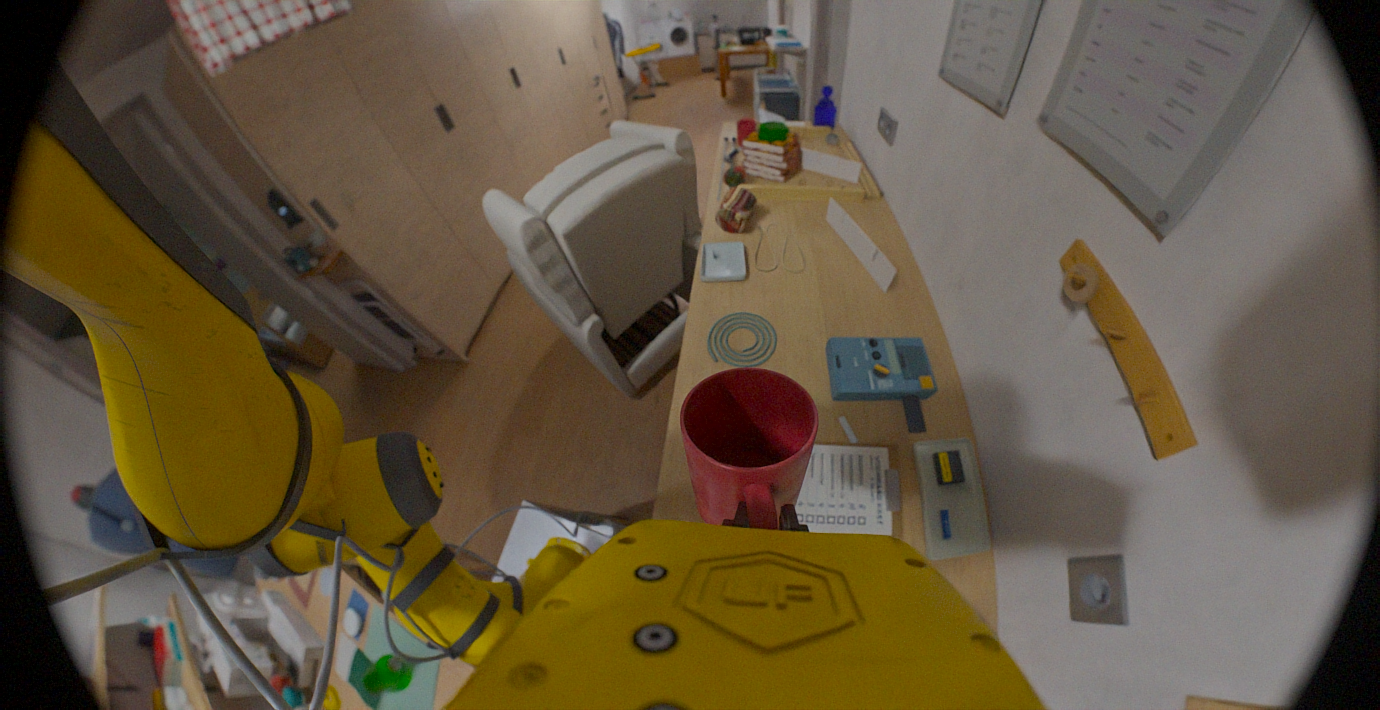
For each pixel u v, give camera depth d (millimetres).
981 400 459
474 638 272
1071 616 168
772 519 134
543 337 1908
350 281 1186
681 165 925
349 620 419
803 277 727
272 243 859
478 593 325
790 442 218
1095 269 218
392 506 192
